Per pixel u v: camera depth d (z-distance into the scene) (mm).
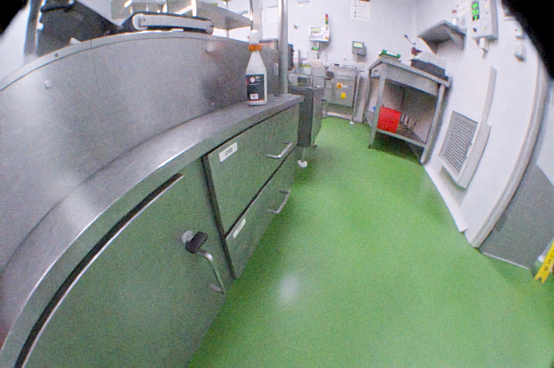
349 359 426
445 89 892
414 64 904
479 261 578
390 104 2109
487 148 506
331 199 966
